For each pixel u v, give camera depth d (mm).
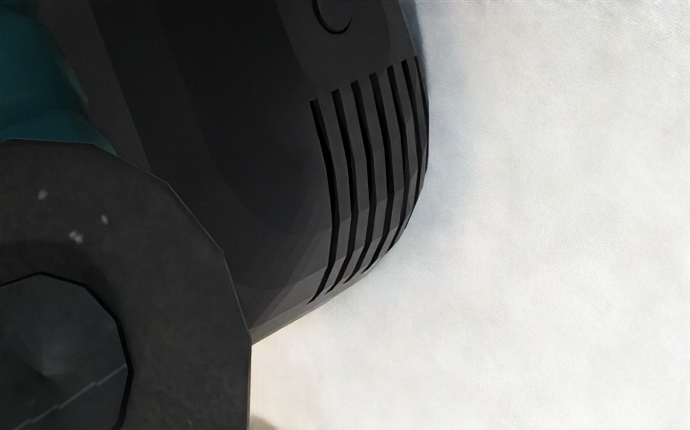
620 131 249
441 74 268
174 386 62
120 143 227
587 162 255
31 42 66
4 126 65
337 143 242
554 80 254
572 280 265
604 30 245
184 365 62
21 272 62
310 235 241
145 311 63
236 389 63
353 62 245
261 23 235
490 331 281
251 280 236
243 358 63
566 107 254
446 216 278
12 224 62
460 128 269
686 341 254
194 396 62
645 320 258
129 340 62
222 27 231
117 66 226
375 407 307
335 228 246
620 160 250
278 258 238
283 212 237
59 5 224
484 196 271
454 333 287
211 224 231
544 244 266
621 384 266
